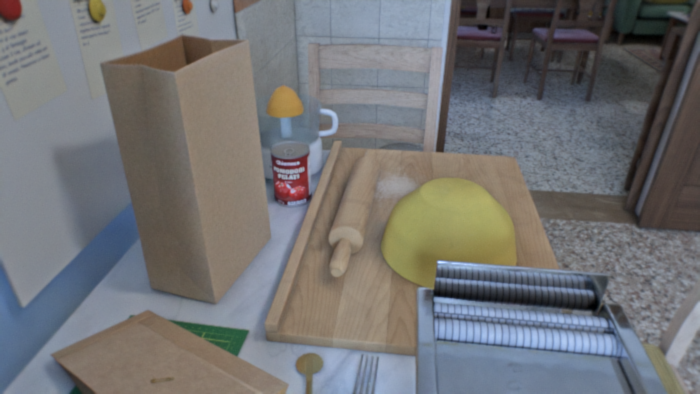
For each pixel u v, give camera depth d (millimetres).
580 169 2740
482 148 2987
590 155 2901
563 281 465
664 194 2110
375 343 617
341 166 1052
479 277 476
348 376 592
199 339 605
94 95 734
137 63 612
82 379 540
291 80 1979
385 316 657
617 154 2914
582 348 437
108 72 564
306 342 632
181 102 549
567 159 2853
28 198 618
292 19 1928
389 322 647
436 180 773
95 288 733
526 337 443
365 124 1542
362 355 596
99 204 765
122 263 785
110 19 761
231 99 656
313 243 803
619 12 5312
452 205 706
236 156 692
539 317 462
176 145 577
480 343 450
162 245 668
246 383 516
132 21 822
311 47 1447
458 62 4763
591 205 2397
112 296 717
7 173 583
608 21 3471
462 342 453
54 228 669
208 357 566
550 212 2339
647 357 410
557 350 442
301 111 999
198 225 631
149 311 683
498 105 3672
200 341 600
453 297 493
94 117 738
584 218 2292
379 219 868
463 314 468
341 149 1129
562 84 4138
